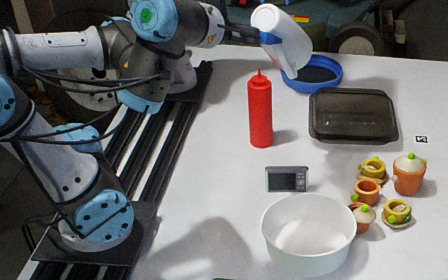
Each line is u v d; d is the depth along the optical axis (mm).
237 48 1766
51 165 806
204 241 1140
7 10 3584
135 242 1073
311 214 1194
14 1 2607
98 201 858
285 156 1369
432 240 1187
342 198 1267
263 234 1069
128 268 1059
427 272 1118
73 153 835
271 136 1382
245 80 1623
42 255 1033
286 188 1261
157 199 1206
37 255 1033
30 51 797
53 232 1078
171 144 1321
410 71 1731
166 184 1262
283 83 1625
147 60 783
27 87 2737
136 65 789
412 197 1287
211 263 1097
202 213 1200
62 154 813
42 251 1041
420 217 1238
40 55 805
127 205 887
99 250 1050
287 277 1084
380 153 1404
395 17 2477
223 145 1384
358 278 1095
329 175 1325
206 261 1100
